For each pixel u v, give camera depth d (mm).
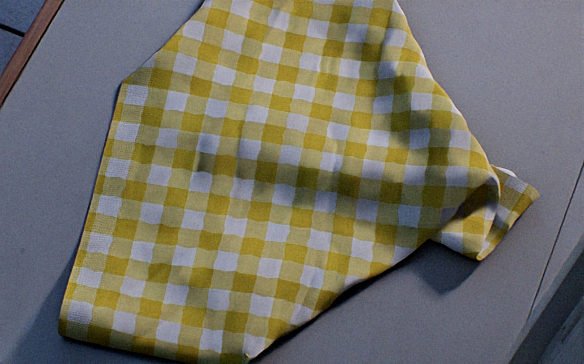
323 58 1008
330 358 912
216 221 944
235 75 994
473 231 941
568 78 1019
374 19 1013
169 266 927
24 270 923
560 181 982
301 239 936
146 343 894
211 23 1004
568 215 971
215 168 958
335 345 917
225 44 1002
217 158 960
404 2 1038
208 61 994
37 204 944
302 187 950
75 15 1011
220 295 912
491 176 941
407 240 941
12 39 2100
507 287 944
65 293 902
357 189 947
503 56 1024
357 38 1010
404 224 942
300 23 1021
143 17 1015
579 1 1050
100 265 924
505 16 1039
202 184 955
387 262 936
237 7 1013
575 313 719
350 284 924
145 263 929
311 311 916
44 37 1001
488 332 929
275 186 953
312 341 917
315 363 910
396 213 944
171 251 933
